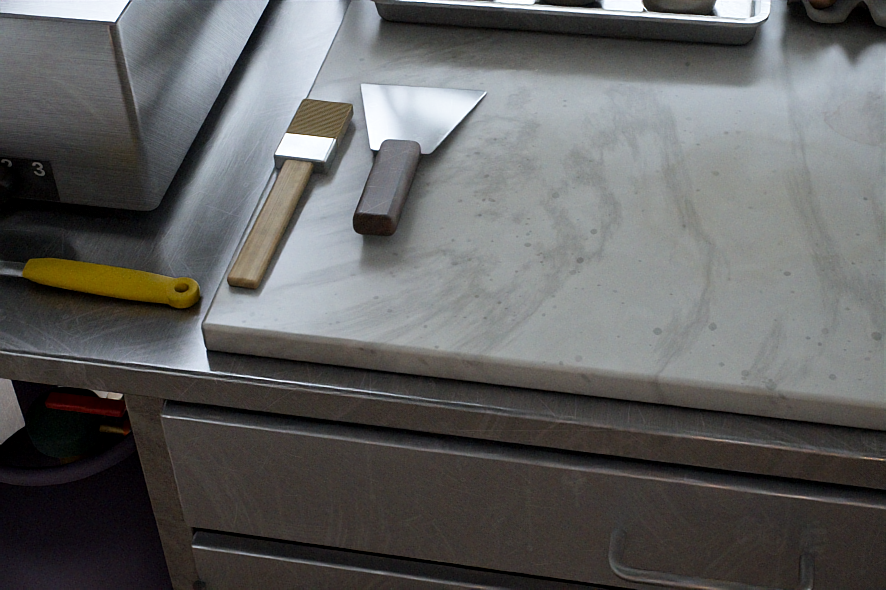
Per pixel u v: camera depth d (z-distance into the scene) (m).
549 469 0.961
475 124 1.130
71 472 1.283
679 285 0.990
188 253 1.072
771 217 1.037
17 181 1.084
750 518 0.954
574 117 1.132
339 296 0.995
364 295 0.995
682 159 1.089
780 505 0.940
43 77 1.022
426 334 0.965
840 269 0.995
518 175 1.083
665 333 0.957
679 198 1.056
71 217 1.107
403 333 0.966
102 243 1.084
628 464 0.955
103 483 1.405
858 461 0.912
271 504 1.044
